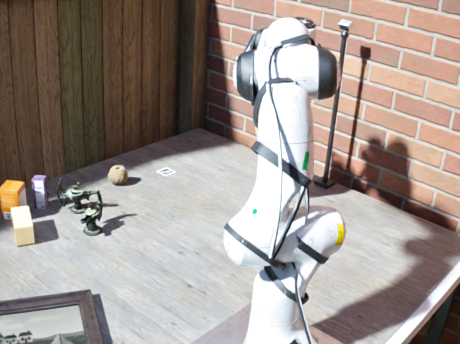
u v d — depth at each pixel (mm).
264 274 1197
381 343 1374
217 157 2310
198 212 1908
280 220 1086
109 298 1477
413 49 1858
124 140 2469
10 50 1923
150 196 1987
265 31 1342
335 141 2195
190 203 1960
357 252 1742
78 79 2184
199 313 1448
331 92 1134
